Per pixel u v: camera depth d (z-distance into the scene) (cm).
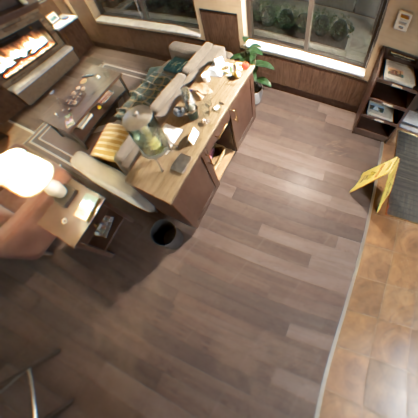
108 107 294.9
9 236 164.7
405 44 214.4
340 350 174.2
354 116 309.1
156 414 151.1
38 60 317.3
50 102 320.2
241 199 249.4
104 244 201.9
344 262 216.1
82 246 170.9
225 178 261.6
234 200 248.7
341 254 220.2
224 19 267.0
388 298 196.3
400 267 211.3
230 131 238.6
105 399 154.9
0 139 280.6
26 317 180.2
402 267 211.2
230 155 265.1
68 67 355.8
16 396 157.3
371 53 247.1
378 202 248.2
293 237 229.4
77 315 181.6
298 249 223.2
